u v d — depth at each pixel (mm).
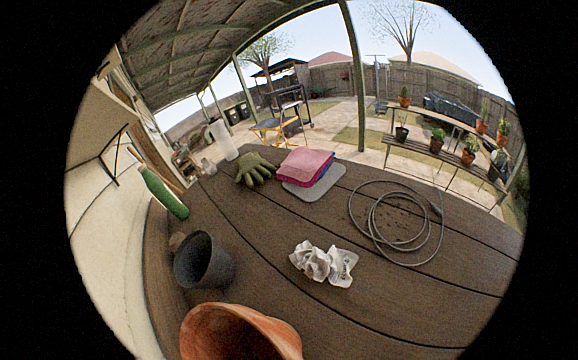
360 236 231
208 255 241
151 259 180
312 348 109
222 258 196
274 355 102
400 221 223
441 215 190
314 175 359
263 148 622
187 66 1563
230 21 773
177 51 845
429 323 69
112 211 127
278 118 1914
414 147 972
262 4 575
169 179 1358
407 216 224
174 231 362
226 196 423
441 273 118
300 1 543
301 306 168
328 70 5040
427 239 175
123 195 209
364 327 118
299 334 132
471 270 76
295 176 377
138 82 728
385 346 78
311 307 163
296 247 235
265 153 574
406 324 91
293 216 304
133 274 106
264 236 283
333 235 249
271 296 188
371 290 158
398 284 147
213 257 168
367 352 81
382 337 92
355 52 911
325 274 183
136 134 781
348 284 167
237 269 236
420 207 225
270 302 180
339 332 122
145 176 251
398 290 140
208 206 411
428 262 146
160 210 416
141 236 220
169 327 76
